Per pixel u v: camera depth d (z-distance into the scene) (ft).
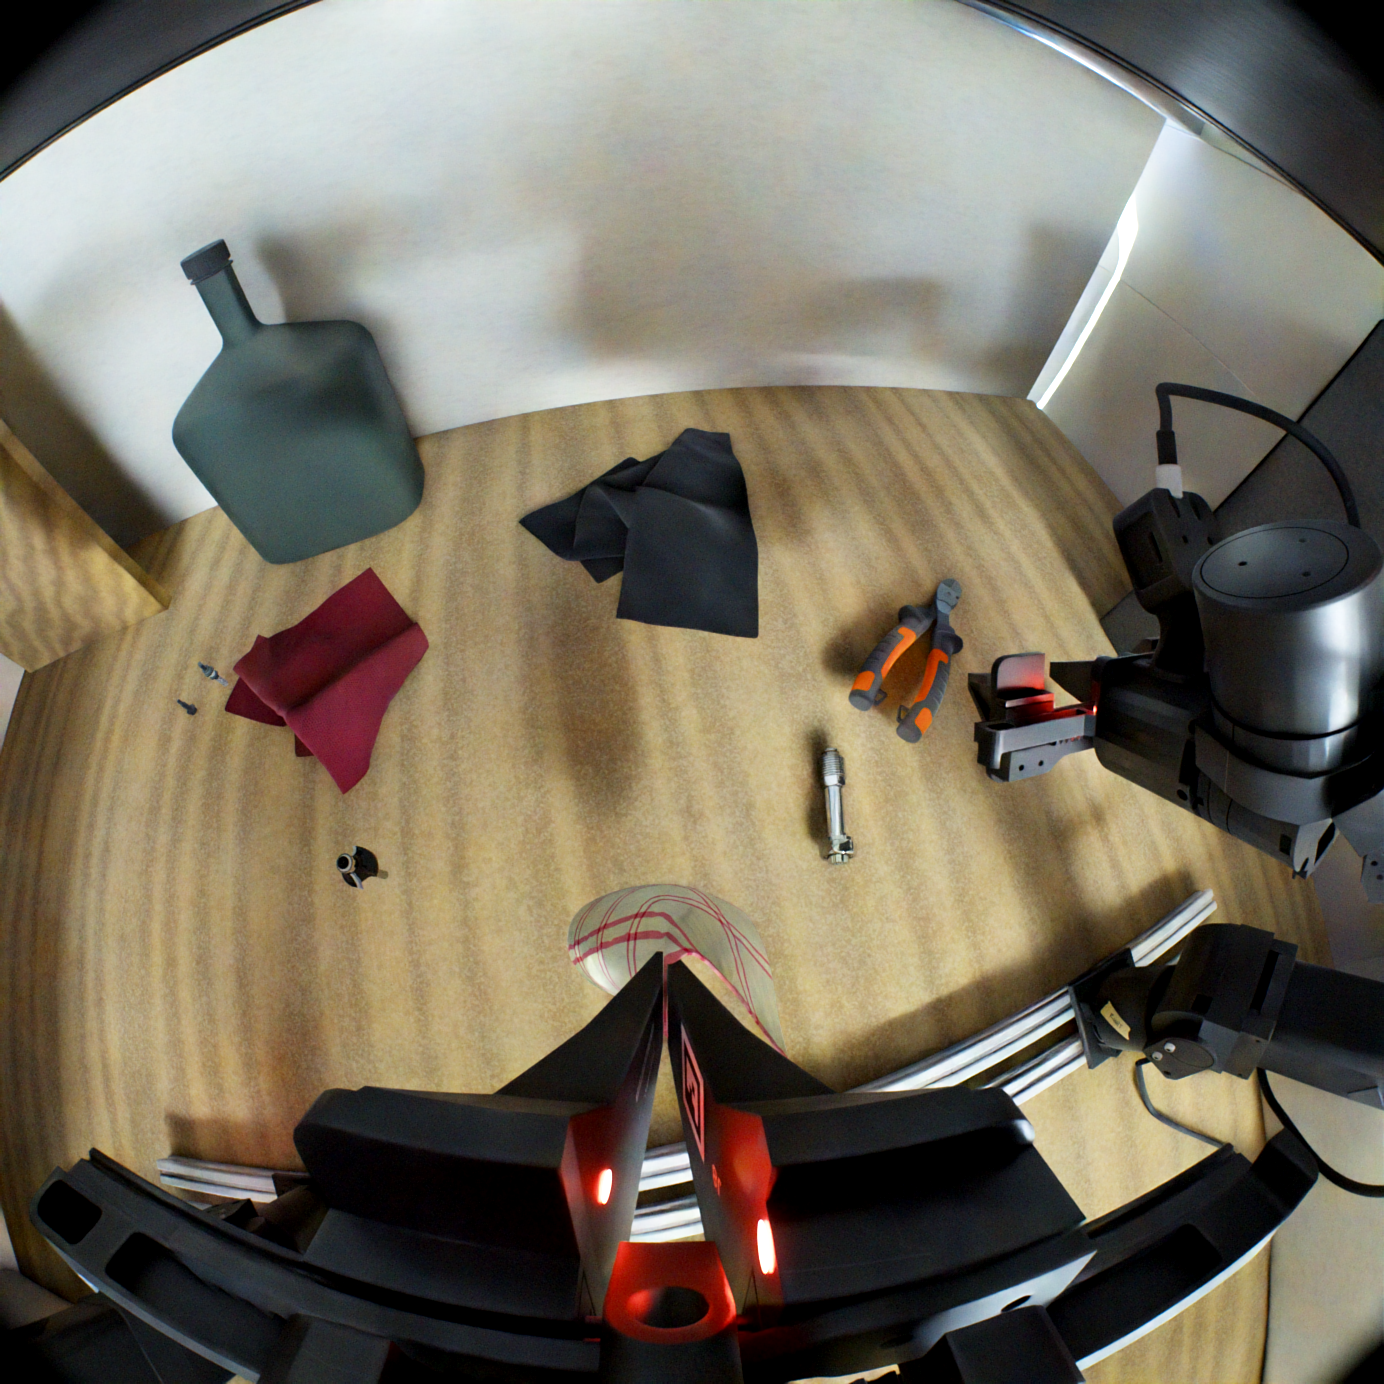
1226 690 0.358
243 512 1.153
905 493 1.657
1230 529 0.916
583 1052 0.221
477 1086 0.869
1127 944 1.024
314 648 1.232
